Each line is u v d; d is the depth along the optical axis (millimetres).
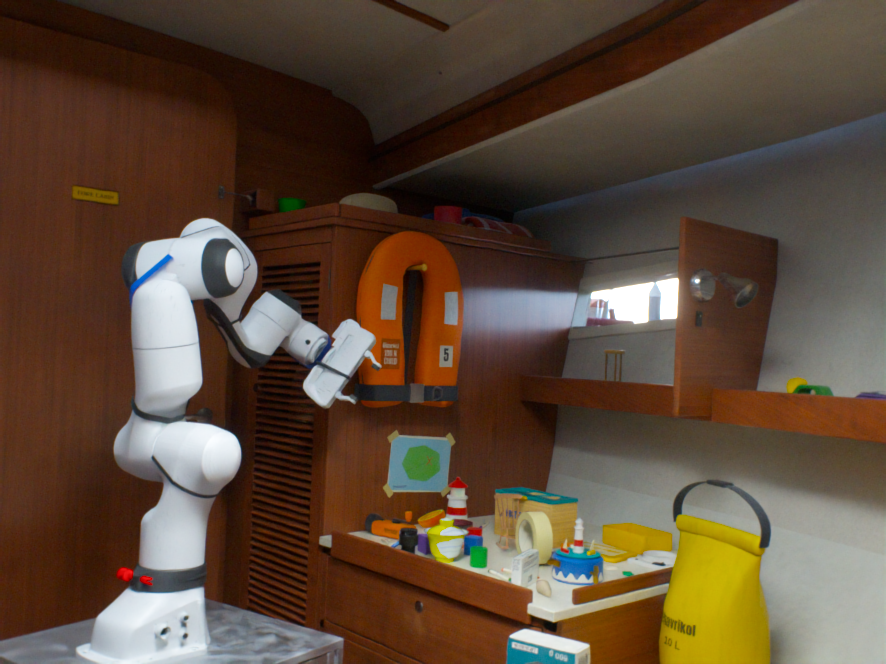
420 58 2301
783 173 2164
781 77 1711
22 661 1418
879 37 1498
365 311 2123
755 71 1682
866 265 1844
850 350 1813
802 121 1999
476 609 1730
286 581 2250
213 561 2394
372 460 2232
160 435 1505
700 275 1828
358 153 2788
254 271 1739
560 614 1579
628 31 1732
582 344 2669
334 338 2148
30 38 2059
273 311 1905
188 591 1503
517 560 1704
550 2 1866
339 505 2167
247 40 2346
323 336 2003
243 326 1907
